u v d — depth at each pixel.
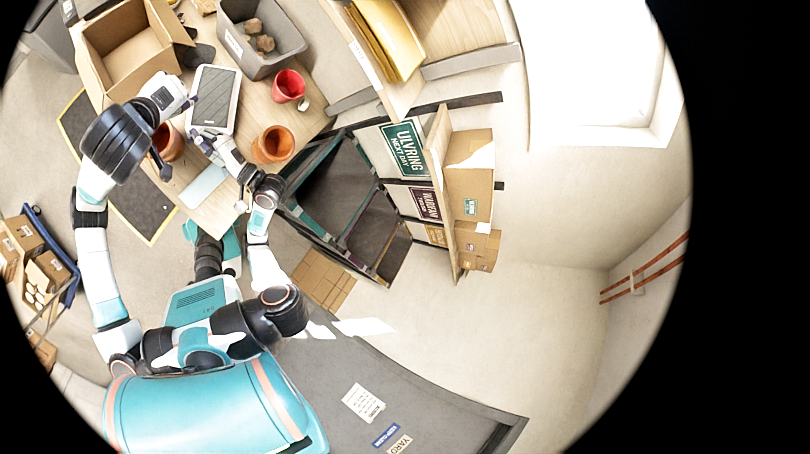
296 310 0.269
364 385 0.666
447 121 0.398
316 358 0.978
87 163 0.057
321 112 0.673
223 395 0.060
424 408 0.374
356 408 0.523
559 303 0.299
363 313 1.033
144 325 0.518
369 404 0.527
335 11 0.178
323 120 0.682
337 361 0.900
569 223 0.303
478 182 0.311
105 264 0.106
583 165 0.192
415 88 0.325
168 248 0.831
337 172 1.059
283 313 0.249
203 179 0.399
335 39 0.460
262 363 0.122
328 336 1.118
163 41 0.215
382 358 0.700
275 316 0.242
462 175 0.329
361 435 0.321
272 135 0.490
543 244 0.457
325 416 0.507
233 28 0.294
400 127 0.574
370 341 0.839
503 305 0.551
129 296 0.505
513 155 0.381
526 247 0.552
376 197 1.015
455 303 0.752
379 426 0.358
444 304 0.789
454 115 0.441
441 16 0.237
